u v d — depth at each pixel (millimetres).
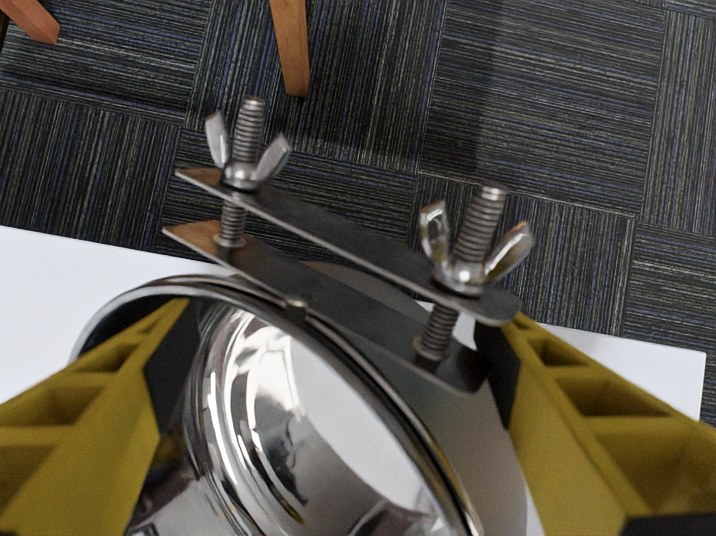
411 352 103
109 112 1179
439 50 1258
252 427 216
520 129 1256
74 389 82
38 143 1161
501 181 1242
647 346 385
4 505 74
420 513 179
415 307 144
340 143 1217
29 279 353
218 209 1181
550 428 78
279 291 112
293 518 214
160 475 202
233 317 203
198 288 116
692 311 1254
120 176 1170
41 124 1165
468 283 95
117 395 80
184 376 109
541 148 1257
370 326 108
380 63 1241
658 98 1293
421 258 111
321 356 100
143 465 89
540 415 82
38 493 60
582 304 1233
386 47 1246
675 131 1289
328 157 1212
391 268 100
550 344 97
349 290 123
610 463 65
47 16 1130
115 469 78
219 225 140
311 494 206
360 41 1242
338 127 1220
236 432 222
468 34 1266
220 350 212
